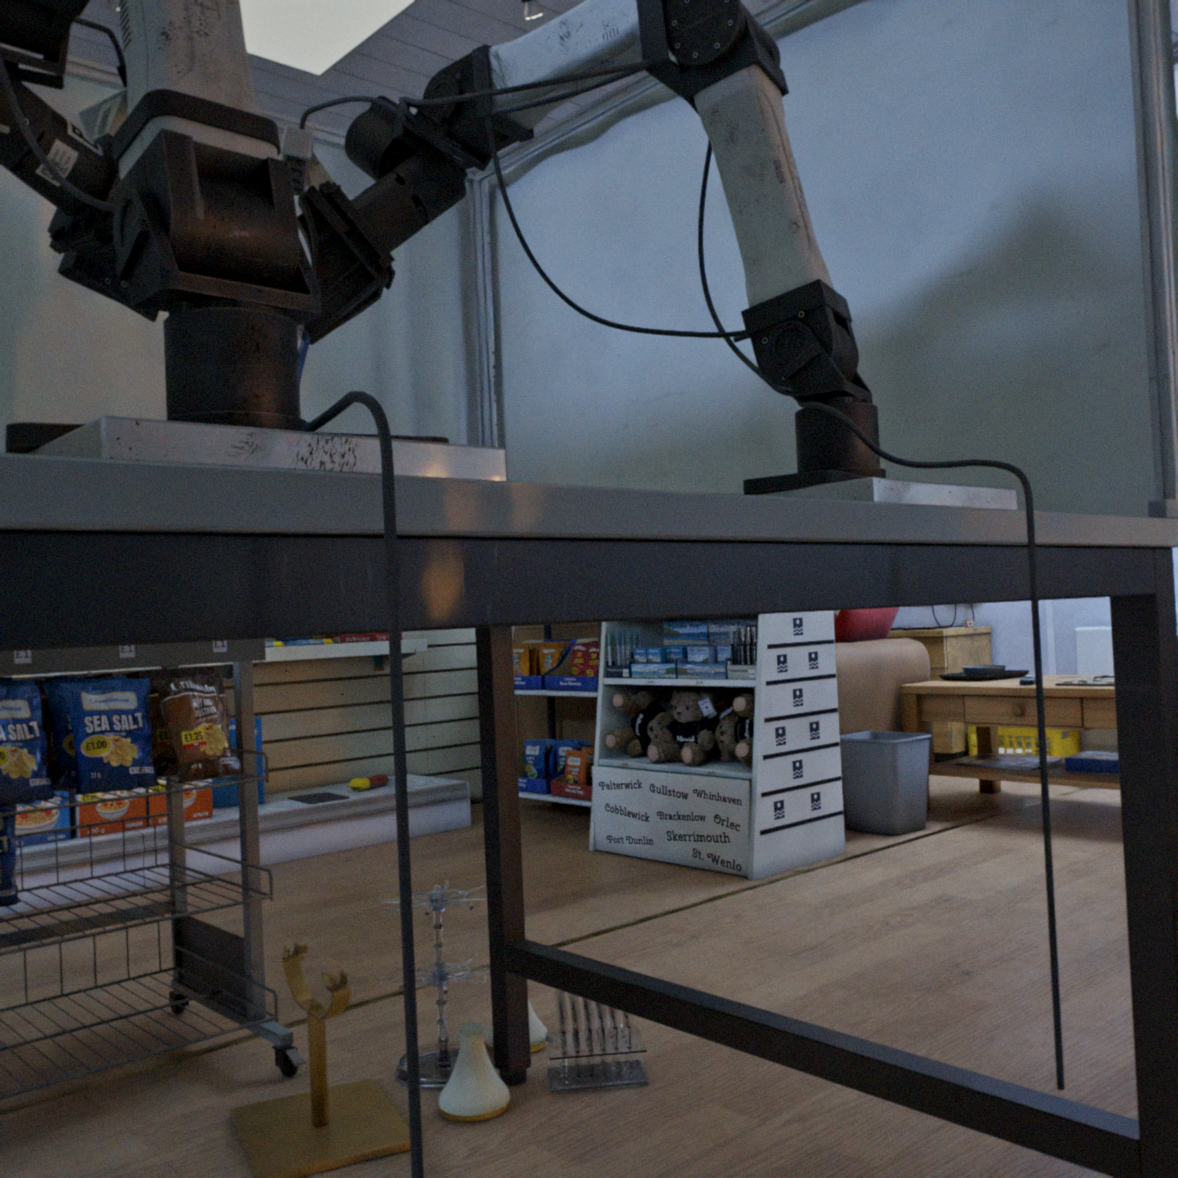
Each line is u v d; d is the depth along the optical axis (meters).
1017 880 2.908
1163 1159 1.020
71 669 1.641
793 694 3.193
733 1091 1.708
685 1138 1.562
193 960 2.108
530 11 2.663
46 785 1.667
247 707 1.926
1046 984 2.117
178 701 1.811
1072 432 1.137
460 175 1.049
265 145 0.572
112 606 0.418
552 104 1.006
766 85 0.883
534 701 4.539
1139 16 1.051
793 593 0.679
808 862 3.204
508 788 1.779
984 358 1.215
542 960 1.690
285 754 4.012
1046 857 0.751
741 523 0.635
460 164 1.086
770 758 3.111
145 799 3.361
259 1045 1.989
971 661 5.098
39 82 0.835
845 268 1.348
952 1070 1.211
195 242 0.535
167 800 2.161
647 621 3.719
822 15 1.365
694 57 0.881
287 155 0.991
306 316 0.572
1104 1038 1.847
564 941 2.538
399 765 0.430
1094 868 2.998
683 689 3.646
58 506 0.398
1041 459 1.156
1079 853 3.181
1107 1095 1.636
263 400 0.531
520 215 1.818
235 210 0.548
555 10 3.022
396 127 1.045
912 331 1.288
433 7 2.980
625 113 1.615
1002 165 1.185
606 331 1.671
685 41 0.885
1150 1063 1.027
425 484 0.499
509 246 1.842
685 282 1.546
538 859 3.431
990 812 3.856
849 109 1.343
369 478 0.480
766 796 3.092
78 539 0.411
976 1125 1.159
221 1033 1.770
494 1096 1.662
